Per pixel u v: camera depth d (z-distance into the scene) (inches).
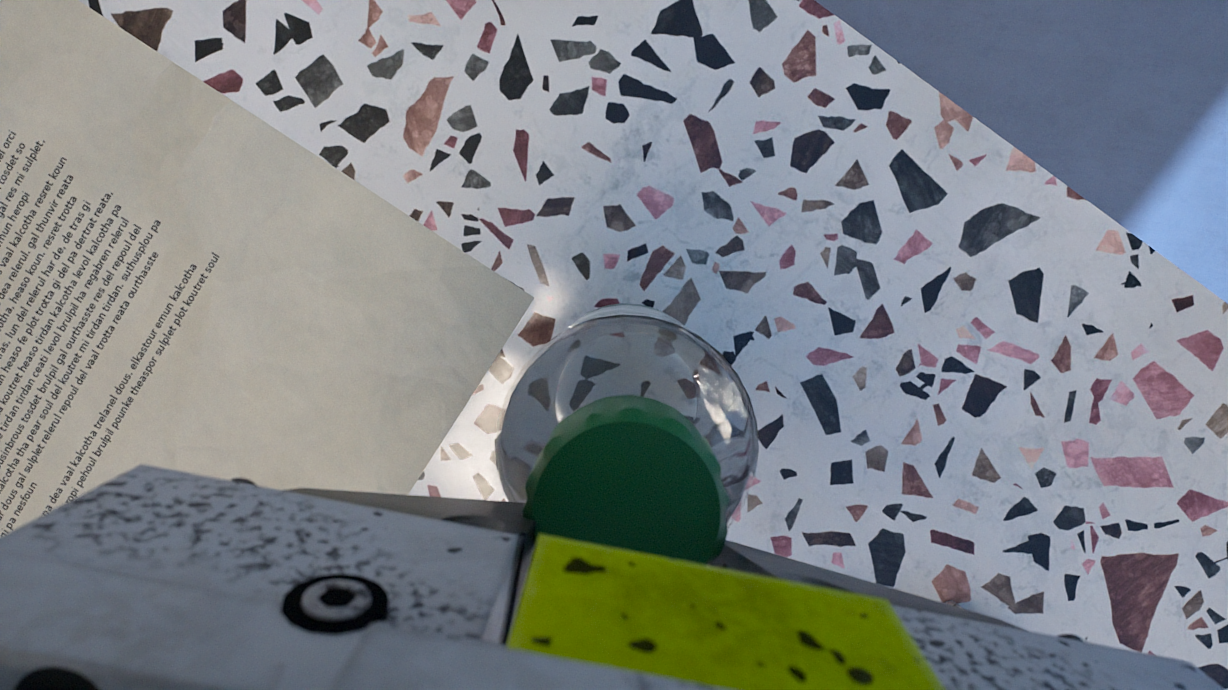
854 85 9.83
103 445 10.34
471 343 10.16
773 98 9.85
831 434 10.21
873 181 9.93
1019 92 42.36
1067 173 42.70
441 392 10.22
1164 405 10.12
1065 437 10.18
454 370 10.19
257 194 10.03
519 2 9.79
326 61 9.88
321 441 10.29
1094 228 9.94
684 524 4.29
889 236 9.98
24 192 10.06
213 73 9.91
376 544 2.74
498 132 9.93
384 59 9.87
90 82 9.93
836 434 10.21
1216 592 10.33
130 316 10.18
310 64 9.89
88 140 9.99
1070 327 10.05
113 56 9.90
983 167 9.89
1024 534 10.29
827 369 10.14
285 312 10.15
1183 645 10.40
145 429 10.31
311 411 10.26
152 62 9.90
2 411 10.31
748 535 10.34
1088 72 42.22
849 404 10.18
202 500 2.81
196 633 2.02
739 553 4.71
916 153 9.89
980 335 10.08
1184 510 10.24
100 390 10.27
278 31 9.86
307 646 2.05
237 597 2.21
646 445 4.26
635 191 9.97
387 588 2.47
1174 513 10.24
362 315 10.14
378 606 2.29
